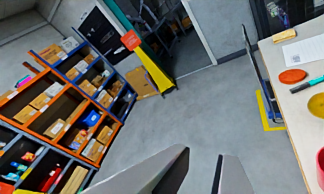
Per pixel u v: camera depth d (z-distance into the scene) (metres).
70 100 2.741
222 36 2.094
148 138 2.203
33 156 1.910
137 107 3.210
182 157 0.056
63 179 2.305
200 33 2.135
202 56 3.003
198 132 1.704
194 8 1.930
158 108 2.634
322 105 0.322
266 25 1.162
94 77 3.244
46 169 2.239
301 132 0.368
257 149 1.208
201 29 2.102
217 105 1.816
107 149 2.730
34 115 1.937
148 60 2.435
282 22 1.232
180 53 3.925
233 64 2.191
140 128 2.536
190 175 1.403
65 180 2.322
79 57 3.079
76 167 2.395
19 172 1.875
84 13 2.423
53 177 1.984
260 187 1.031
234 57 2.268
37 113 1.966
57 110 2.537
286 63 0.538
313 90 0.419
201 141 1.593
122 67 3.124
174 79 2.923
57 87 2.304
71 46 2.625
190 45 3.883
